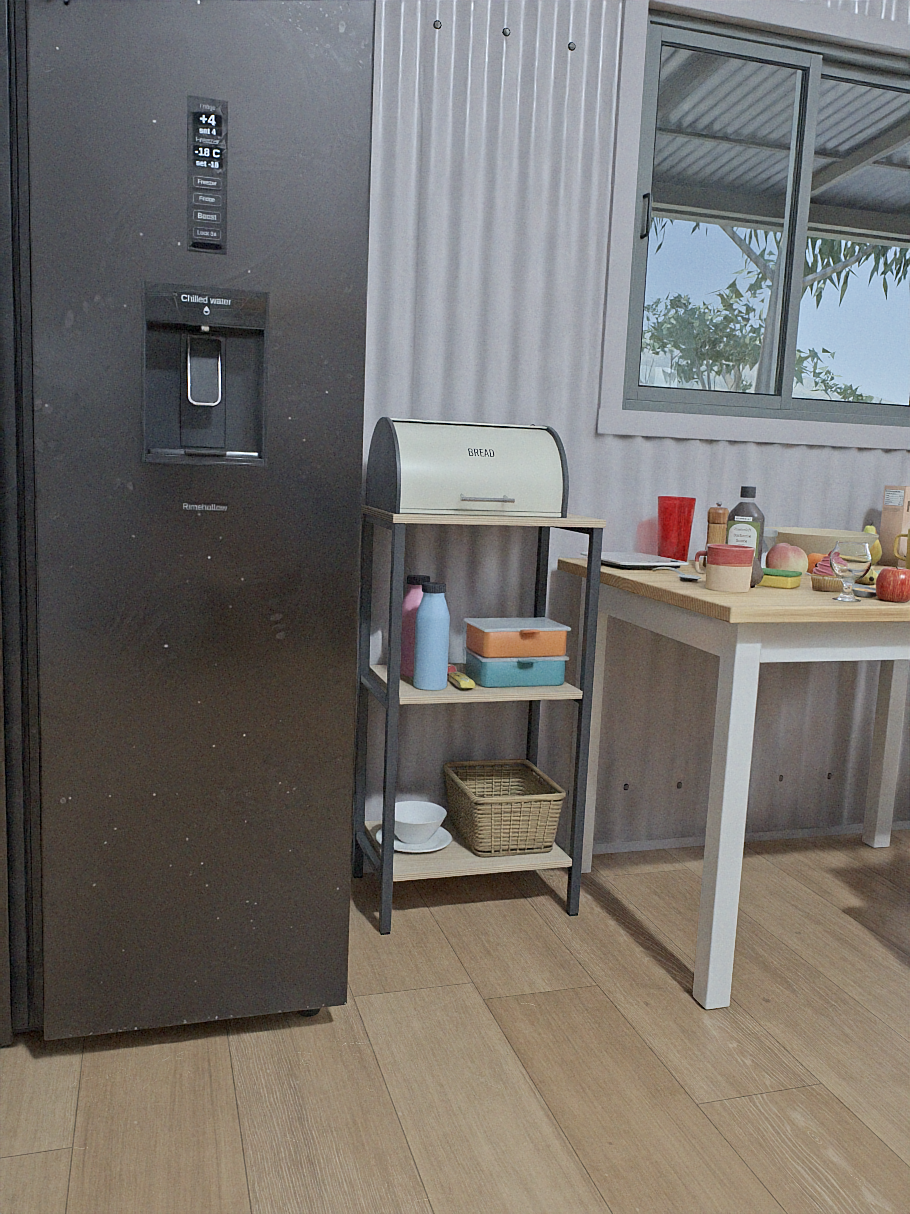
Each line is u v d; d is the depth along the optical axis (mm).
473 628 2155
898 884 2439
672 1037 1744
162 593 1504
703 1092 1595
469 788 2374
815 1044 1742
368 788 2355
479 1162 1415
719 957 1820
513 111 2221
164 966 1591
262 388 1513
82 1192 1326
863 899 2344
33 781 1533
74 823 1517
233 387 1562
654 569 2158
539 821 2169
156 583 1499
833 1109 1566
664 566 2193
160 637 1512
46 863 1514
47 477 1433
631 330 2407
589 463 2401
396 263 2183
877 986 1949
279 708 1582
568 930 2125
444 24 2141
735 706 1749
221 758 1567
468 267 2235
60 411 1425
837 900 2333
